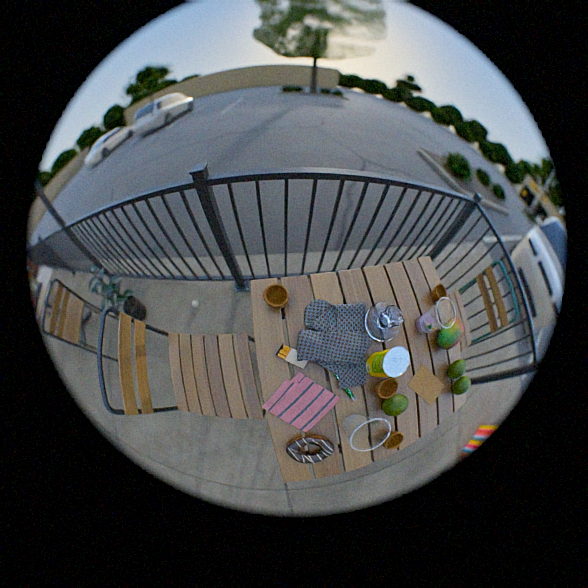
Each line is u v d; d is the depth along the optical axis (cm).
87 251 74.6
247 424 67.4
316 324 44.0
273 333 43.6
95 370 48.7
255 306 47.7
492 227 58.7
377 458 17.3
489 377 35.2
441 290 48.8
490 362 69.5
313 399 32.6
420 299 49.6
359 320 45.5
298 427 26.9
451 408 22.3
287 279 53.1
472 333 97.3
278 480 34.5
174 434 46.3
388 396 29.0
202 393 47.9
